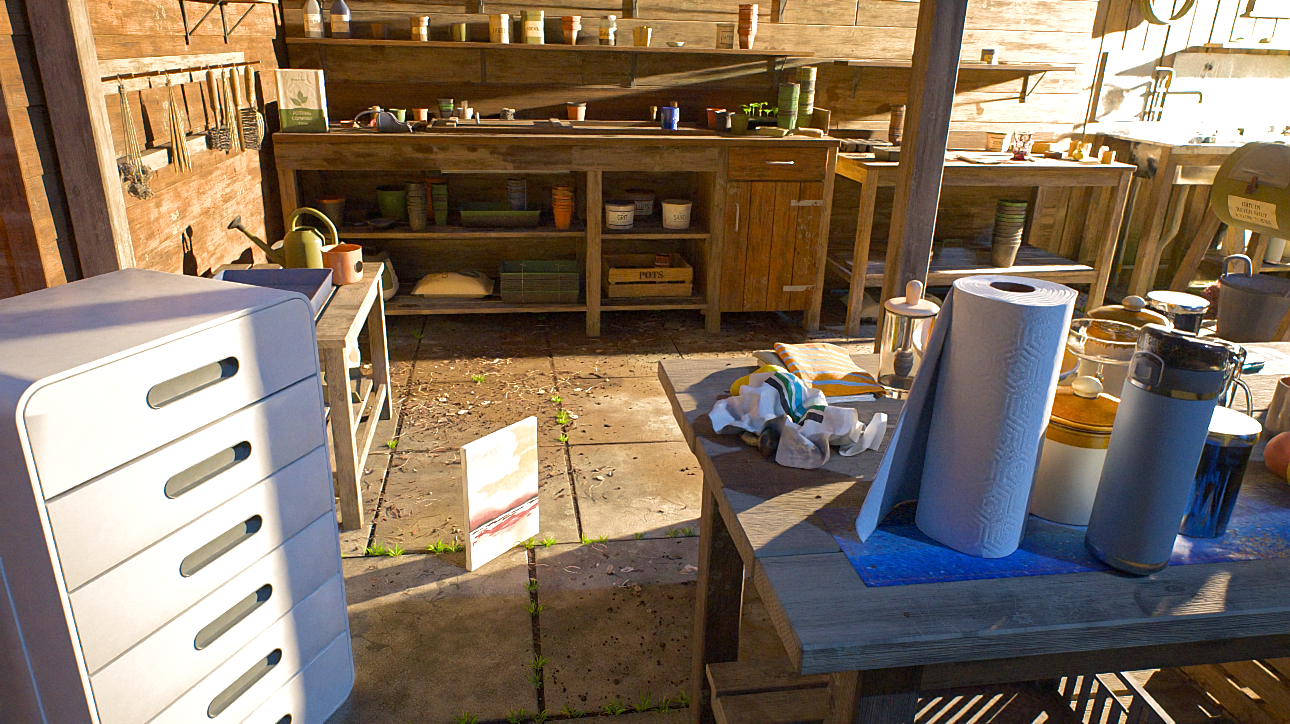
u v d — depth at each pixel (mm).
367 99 4037
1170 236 4653
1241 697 1437
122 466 1199
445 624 2025
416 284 4160
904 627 808
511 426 2228
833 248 4531
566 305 3992
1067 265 4290
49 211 1847
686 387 1357
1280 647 965
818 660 786
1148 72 4680
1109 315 1314
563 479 2710
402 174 4215
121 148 2205
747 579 2227
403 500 2560
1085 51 4502
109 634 1214
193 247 2705
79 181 1868
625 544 2367
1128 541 879
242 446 1410
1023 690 1507
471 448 2115
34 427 1066
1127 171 4033
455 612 2069
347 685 1763
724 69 4261
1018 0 4355
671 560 2300
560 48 3927
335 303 2484
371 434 2697
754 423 1178
